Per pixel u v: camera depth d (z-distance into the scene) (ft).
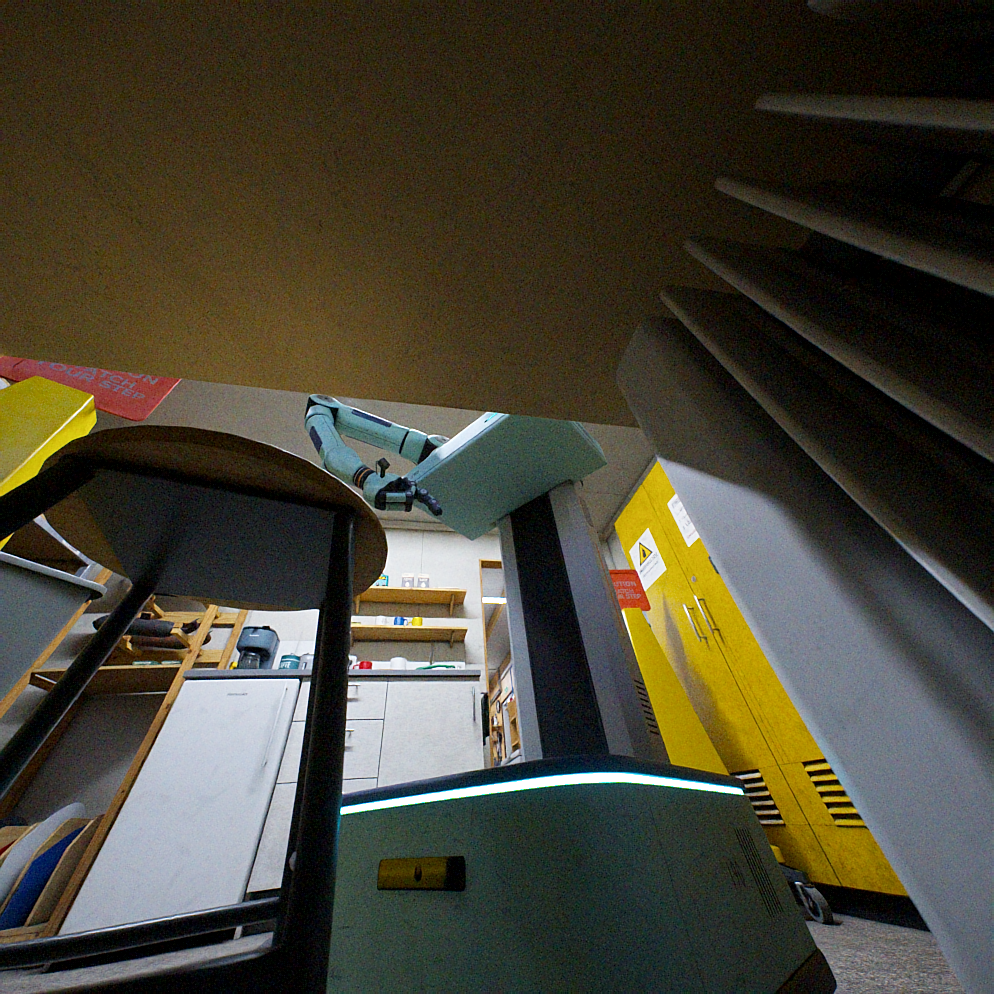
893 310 0.783
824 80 1.207
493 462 3.323
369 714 6.305
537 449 3.235
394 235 1.411
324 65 1.118
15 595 3.537
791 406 0.767
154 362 1.735
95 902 4.610
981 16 0.688
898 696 0.569
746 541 0.823
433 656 7.986
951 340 0.697
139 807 5.123
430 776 5.886
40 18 1.062
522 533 3.623
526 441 3.162
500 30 1.088
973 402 0.551
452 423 8.787
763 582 0.778
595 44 1.116
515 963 1.063
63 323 1.605
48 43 1.092
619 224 1.423
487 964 1.105
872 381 0.613
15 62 1.115
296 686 6.288
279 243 1.415
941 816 0.529
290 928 0.607
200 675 6.243
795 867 4.545
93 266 1.458
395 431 4.144
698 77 1.176
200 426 8.500
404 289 1.550
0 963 1.008
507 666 23.010
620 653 2.543
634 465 10.115
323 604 1.700
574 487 3.579
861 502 0.612
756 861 1.679
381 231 1.400
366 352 1.743
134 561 1.377
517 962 1.061
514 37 1.097
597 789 1.173
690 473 1.009
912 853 0.555
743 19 1.110
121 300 1.543
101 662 1.363
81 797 6.633
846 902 4.201
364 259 1.464
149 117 1.186
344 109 1.177
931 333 0.722
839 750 0.636
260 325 1.630
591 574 2.944
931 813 0.538
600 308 1.647
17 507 0.901
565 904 1.045
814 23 1.128
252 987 0.565
